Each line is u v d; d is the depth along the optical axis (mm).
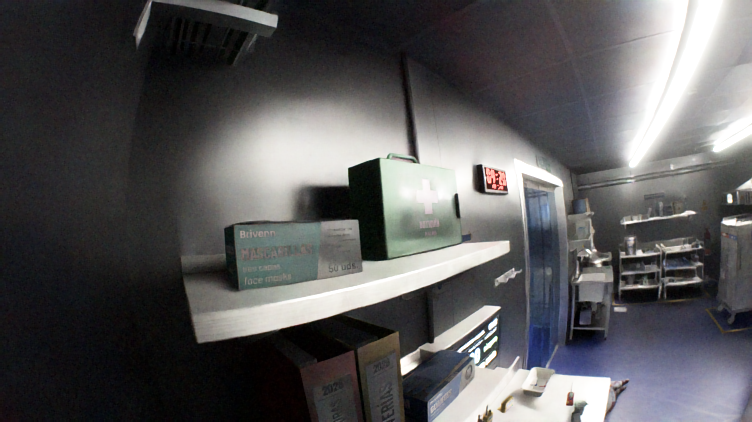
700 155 2644
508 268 1423
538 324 3790
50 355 57
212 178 492
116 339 196
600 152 2806
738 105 783
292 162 627
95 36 115
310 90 683
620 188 4115
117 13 143
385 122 867
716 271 2258
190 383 378
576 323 3035
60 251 101
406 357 778
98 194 200
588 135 2097
